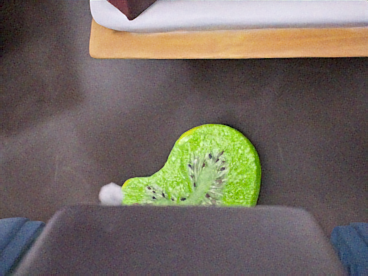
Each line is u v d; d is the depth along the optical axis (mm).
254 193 178
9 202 217
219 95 192
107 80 209
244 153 180
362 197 171
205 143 185
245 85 189
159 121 199
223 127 183
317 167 177
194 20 145
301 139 180
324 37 145
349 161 174
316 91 180
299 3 135
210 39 155
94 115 209
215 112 192
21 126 220
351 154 174
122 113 204
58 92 216
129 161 201
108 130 205
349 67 178
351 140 174
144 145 199
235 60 192
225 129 183
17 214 214
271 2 138
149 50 162
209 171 183
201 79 195
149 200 190
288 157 181
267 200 181
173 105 198
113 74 208
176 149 189
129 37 165
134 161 200
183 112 196
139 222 54
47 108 216
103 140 206
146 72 203
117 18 153
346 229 128
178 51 158
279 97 184
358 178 172
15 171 218
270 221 55
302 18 135
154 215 56
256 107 187
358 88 176
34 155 215
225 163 182
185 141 188
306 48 146
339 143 175
